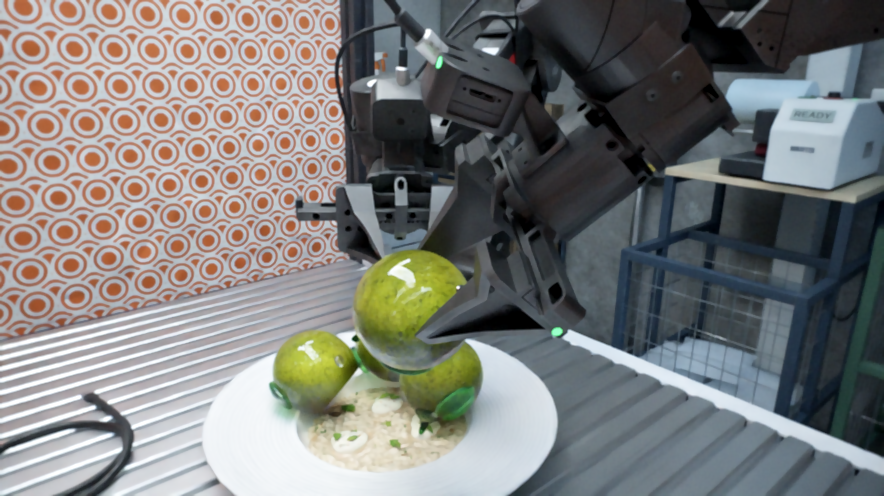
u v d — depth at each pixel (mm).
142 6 768
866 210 1721
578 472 531
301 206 495
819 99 1393
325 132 981
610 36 270
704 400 630
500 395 567
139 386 647
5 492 489
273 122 919
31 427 575
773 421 599
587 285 2532
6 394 637
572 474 525
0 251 730
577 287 2575
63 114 739
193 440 556
